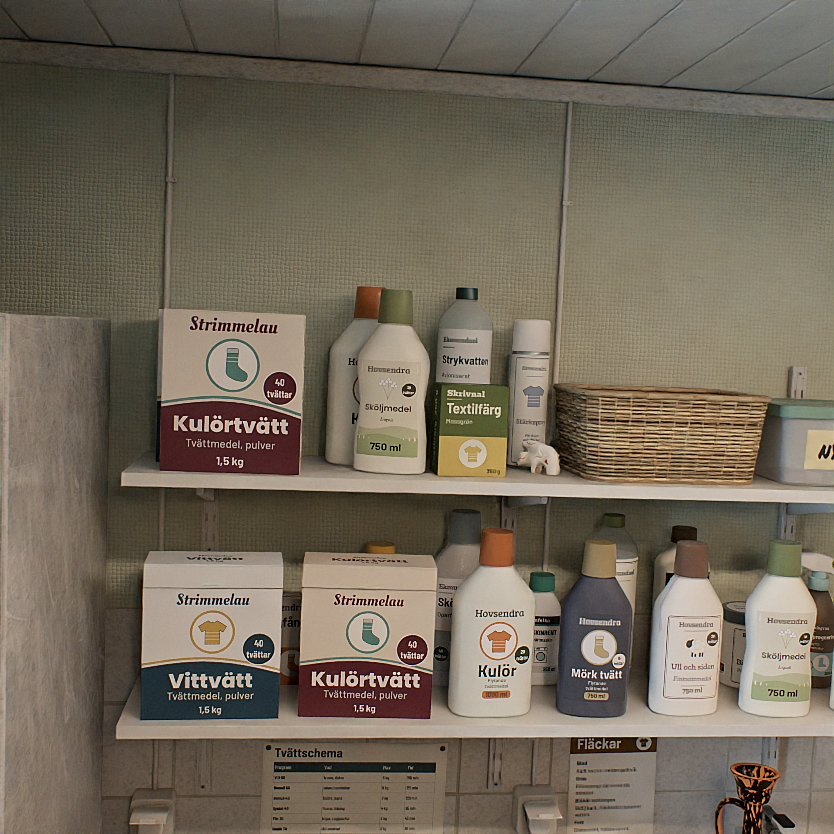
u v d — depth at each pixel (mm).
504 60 1538
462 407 1460
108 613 1628
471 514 1590
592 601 1487
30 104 1550
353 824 1702
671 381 1704
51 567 1204
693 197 1682
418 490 1414
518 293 1662
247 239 1605
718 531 1736
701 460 1485
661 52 1459
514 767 1728
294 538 1654
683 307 1695
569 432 1562
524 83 1619
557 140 1648
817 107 1678
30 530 1098
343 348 1524
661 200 1676
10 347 995
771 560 1535
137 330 1597
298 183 1607
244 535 1644
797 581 1527
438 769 1710
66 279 1578
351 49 1513
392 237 1631
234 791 1676
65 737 1317
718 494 1465
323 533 1658
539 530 1700
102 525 1535
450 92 1611
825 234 1713
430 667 1463
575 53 1484
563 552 1708
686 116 1669
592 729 1473
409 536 1675
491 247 1650
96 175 1570
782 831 1795
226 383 1391
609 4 1261
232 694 1434
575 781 1740
